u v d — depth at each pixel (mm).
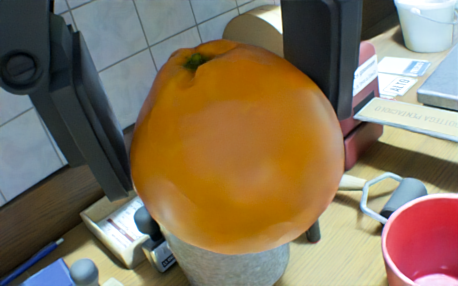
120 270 459
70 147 94
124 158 106
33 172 510
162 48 609
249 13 538
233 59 88
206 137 81
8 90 73
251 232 85
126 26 558
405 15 763
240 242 88
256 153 80
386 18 1055
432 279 322
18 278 484
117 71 566
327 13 87
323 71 101
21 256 507
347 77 99
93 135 85
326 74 100
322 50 97
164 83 88
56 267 469
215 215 83
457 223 295
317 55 101
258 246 91
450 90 476
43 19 67
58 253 515
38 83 75
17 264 505
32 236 515
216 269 332
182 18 620
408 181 407
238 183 80
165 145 85
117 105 579
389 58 794
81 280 365
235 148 80
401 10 768
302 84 87
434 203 299
